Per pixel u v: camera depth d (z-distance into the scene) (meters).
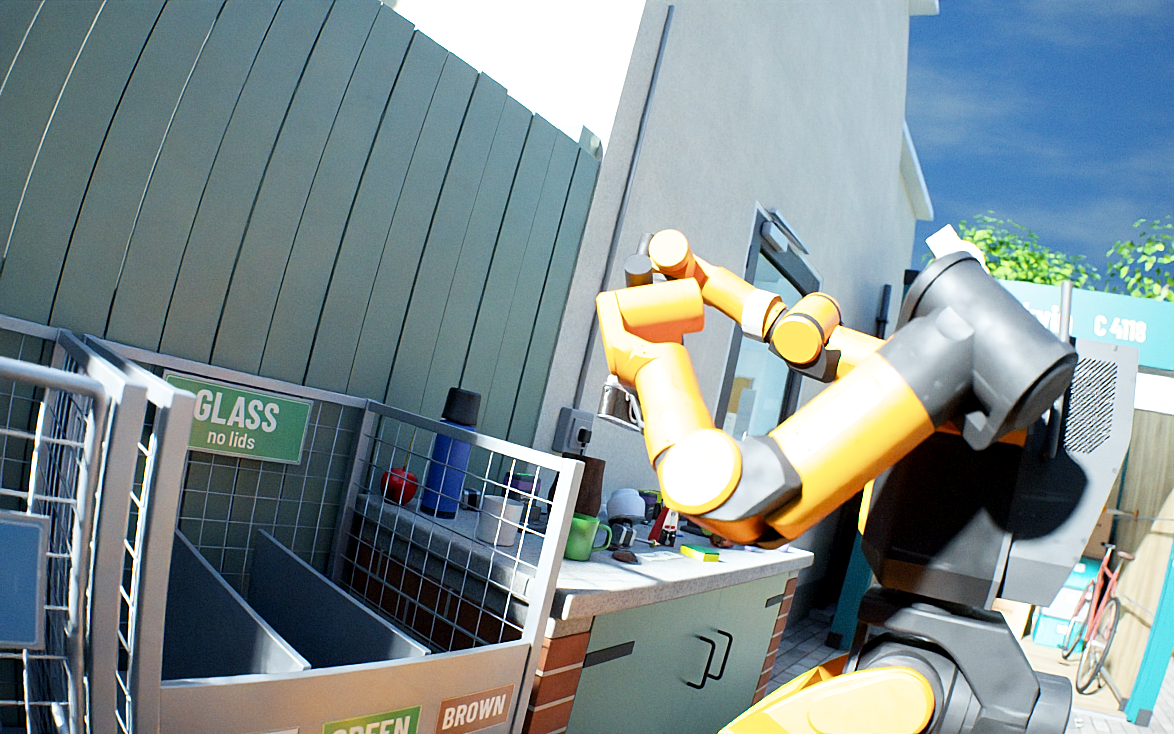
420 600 1.133
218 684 0.515
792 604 3.987
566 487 0.919
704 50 2.124
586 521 1.173
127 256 0.847
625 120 1.819
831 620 4.379
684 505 0.542
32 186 0.697
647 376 0.676
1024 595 0.556
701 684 1.396
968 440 0.505
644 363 0.684
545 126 1.570
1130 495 4.337
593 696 1.086
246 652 0.696
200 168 0.921
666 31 1.896
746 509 0.517
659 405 0.647
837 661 0.774
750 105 2.466
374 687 0.675
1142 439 4.254
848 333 0.959
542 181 1.595
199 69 0.877
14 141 0.658
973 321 0.476
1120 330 2.993
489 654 0.830
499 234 1.511
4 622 0.344
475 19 2.318
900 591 0.653
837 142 3.431
